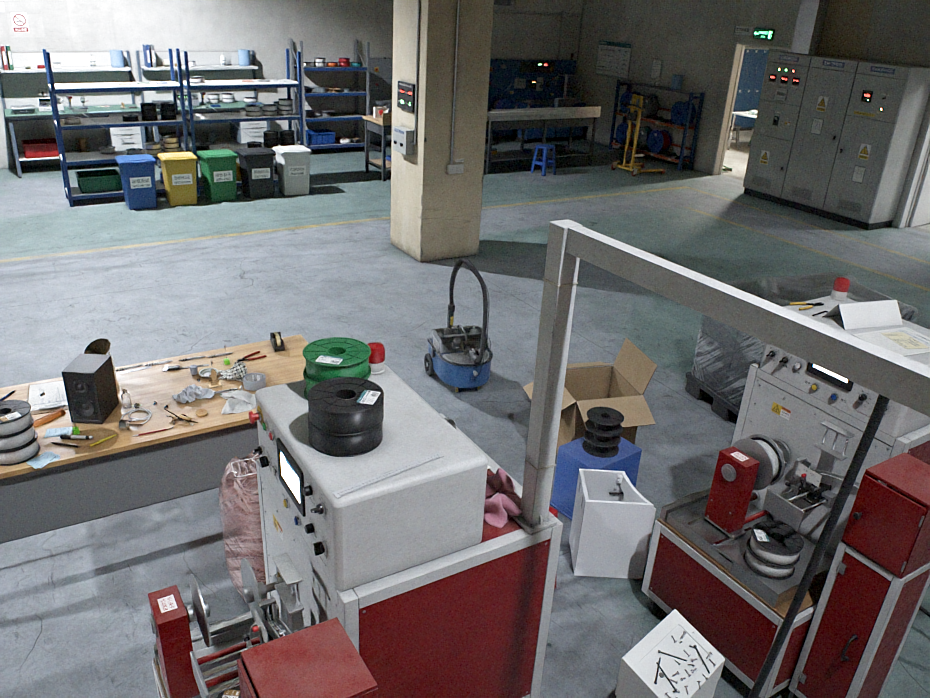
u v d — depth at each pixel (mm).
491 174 12045
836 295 3240
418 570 2005
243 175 9982
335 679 1696
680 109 12934
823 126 10365
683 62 13030
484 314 5023
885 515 2545
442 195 7771
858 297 5182
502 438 4888
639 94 13930
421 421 2154
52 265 7361
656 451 4836
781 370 3140
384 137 10960
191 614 2223
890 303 3032
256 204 9738
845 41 10495
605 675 3200
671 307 7152
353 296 6998
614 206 10571
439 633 2127
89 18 10734
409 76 7430
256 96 12349
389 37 13135
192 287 7007
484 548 2099
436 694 2233
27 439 3097
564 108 12342
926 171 10081
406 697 2166
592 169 12819
